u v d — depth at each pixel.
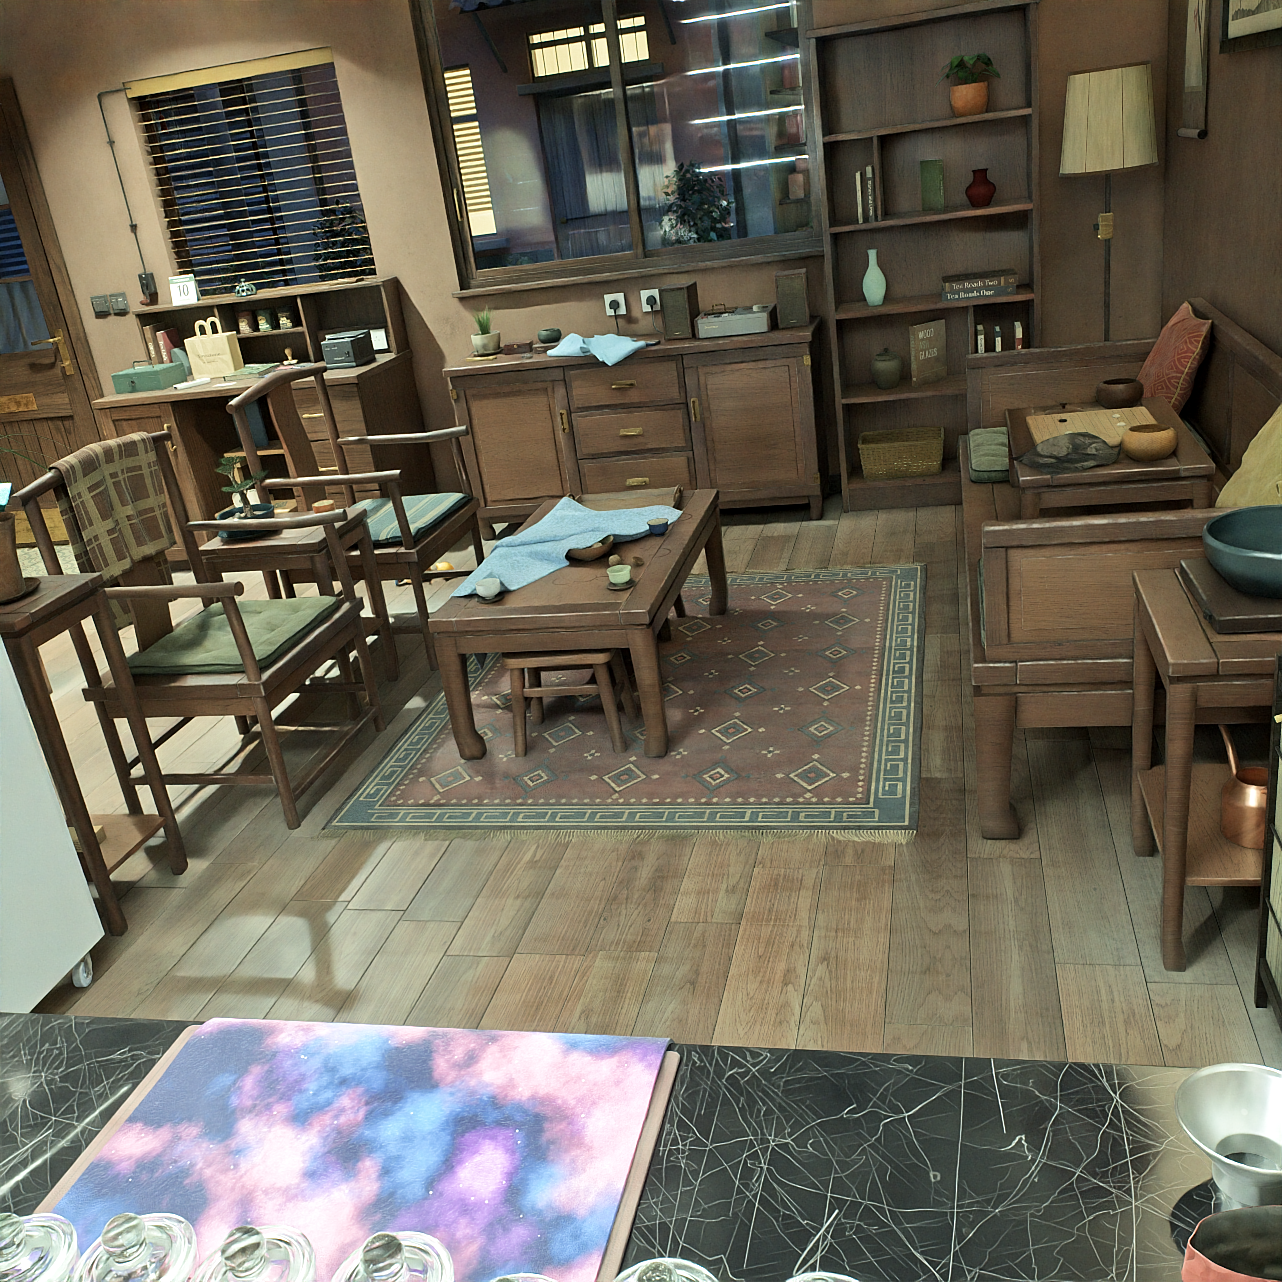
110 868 2.810
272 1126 0.955
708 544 4.116
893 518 4.953
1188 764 2.079
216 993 2.582
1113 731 3.103
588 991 2.422
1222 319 3.514
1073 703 2.553
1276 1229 0.625
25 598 2.682
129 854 2.875
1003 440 3.958
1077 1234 0.778
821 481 5.033
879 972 2.358
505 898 2.768
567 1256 0.806
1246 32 3.284
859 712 3.378
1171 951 2.226
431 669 4.095
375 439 4.421
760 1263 0.789
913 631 3.848
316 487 4.279
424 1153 0.907
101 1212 0.896
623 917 2.640
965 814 2.839
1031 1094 0.891
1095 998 2.210
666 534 3.688
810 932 2.502
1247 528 2.261
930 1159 0.849
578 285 5.288
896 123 4.756
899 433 5.186
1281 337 3.084
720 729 3.396
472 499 4.415
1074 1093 0.886
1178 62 4.284
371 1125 0.941
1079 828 2.720
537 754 3.404
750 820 2.927
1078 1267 0.756
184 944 2.770
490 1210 0.850
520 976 2.497
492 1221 0.841
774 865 2.747
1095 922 2.409
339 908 2.824
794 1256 0.791
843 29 4.404
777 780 3.089
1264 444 2.605
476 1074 0.977
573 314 5.342
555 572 3.494
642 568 3.423
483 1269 0.805
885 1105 0.900
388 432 5.322
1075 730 3.133
